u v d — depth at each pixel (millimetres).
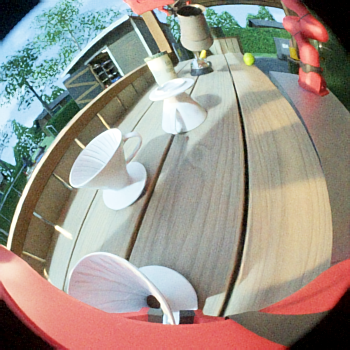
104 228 189
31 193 198
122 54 2894
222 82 349
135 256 147
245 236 121
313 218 86
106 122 453
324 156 181
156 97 218
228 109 252
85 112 336
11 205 3252
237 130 209
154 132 294
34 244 193
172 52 838
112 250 161
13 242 119
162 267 120
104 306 69
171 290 99
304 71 274
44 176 235
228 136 208
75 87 3309
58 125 6151
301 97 317
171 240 146
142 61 3060
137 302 90
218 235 131
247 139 190
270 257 91
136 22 2045
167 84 247
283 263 80
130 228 174
